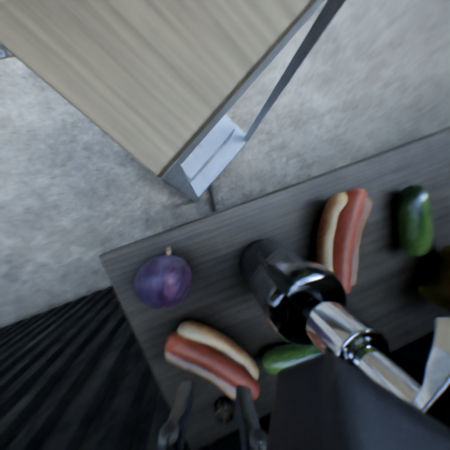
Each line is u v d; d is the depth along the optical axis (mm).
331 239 171
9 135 935
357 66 1176
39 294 1032
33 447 288
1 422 348
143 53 143
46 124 954
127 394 312
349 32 1146
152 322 183
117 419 276
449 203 223
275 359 182
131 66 143
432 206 220
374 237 212
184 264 148
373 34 1171
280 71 1106
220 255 186
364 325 73
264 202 188
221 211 184
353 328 71
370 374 62
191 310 188
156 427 246
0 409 390
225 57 152
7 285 1003
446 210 224
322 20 348
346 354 69
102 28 137
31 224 990
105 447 244
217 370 160
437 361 50
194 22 146
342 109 1191
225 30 150
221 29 150
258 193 1164
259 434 90
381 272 218
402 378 56
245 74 157
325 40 1128
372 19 1159
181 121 152
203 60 150
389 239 215
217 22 149
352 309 218
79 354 507
